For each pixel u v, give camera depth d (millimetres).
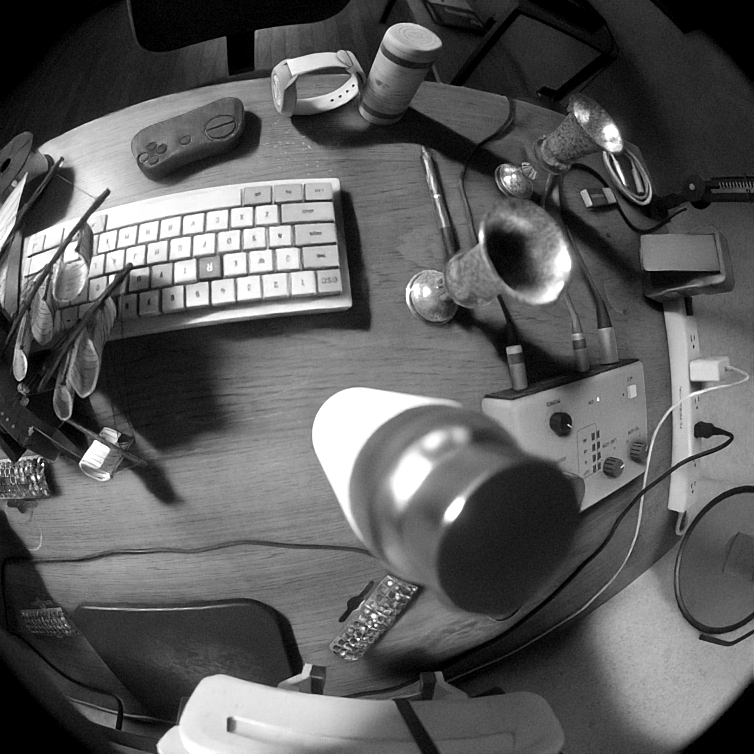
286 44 945
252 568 263
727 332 555
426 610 306
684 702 148
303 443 276
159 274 218
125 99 783
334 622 282
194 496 252
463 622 318
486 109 322
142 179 232
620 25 442
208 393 256
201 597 250
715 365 322
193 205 226
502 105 329
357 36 1021
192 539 250
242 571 261
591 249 358
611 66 579
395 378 295
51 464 212
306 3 357
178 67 832
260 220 239
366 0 1024
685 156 518
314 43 975
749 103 225
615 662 281
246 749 86
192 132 226
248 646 248
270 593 267
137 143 211
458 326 310
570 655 330
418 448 111
